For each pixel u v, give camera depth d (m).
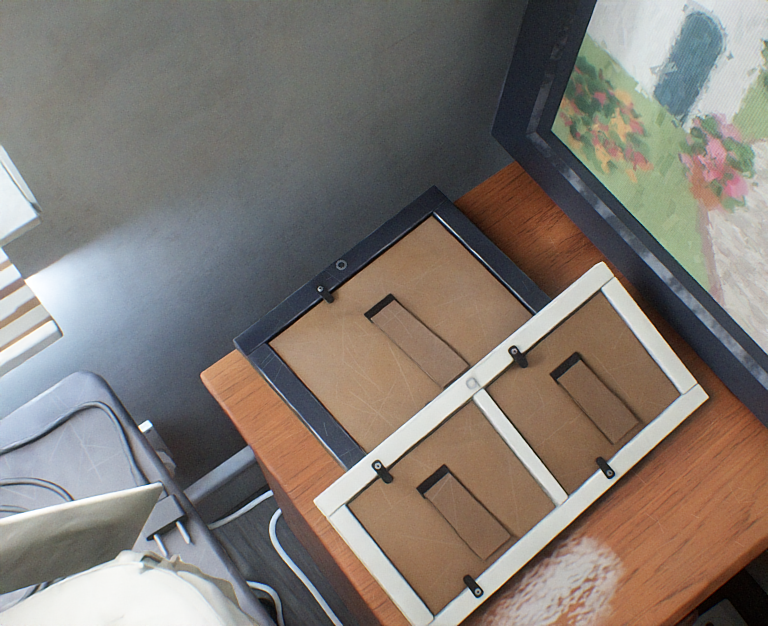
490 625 0.963
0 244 0.837
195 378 1.260
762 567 1.535
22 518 0.572
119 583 0.583
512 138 1.116
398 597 0.941
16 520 0.570
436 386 1.004
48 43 0.730
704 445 1.022
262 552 1.613
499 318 1.029
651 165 0.986
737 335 1.003
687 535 0.990
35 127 0.783
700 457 1.018
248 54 0.871
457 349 1.018
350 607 1.507
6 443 0.908
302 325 1.029
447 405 0.969
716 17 0.837
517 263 1.097
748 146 0.878
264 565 1.606
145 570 0.591
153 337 1.125
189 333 1.167
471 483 0.970
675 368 1.020
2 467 0.900
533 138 1.094
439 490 0.960
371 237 1.059
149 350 1.141
